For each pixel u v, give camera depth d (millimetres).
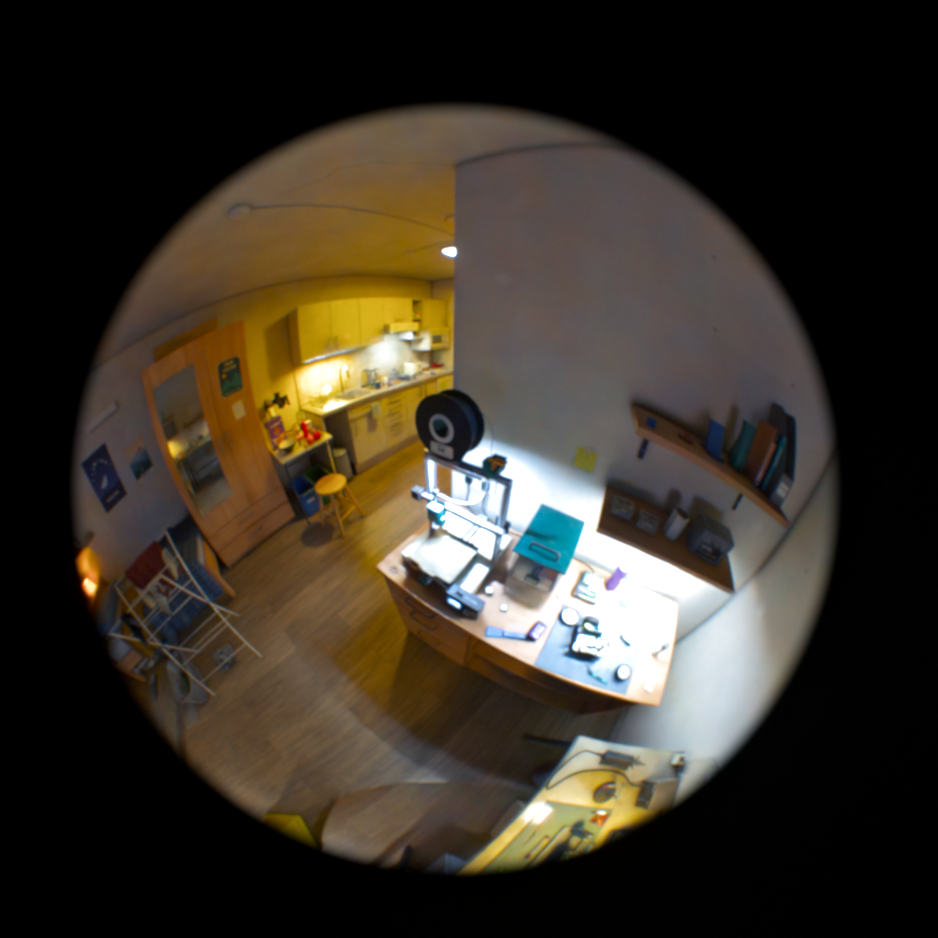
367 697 997
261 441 1602
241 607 1291
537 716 893
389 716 910
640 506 652
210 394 1011
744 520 369
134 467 603
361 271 1864
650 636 591
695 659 477
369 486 2663
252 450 1549
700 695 273
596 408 656
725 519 442
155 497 915
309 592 1567
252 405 1403
